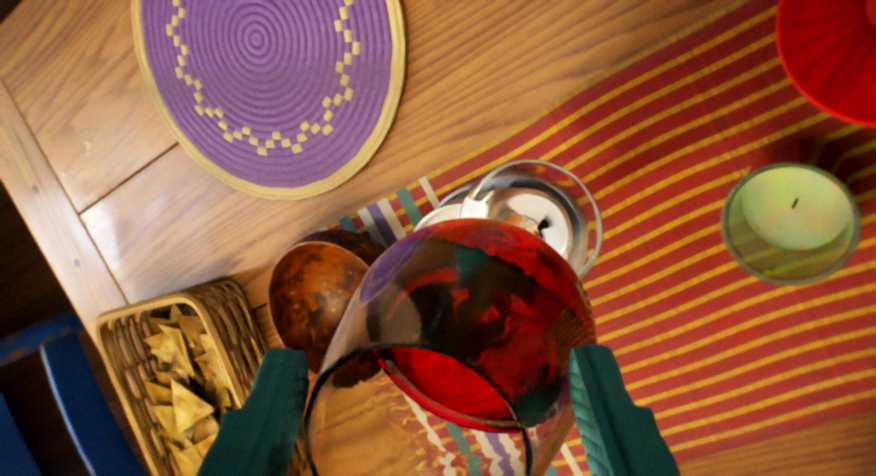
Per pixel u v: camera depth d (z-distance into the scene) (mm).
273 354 231
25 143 930
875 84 480
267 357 230
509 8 628
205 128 794
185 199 843
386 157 717
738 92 569
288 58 727
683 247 620
